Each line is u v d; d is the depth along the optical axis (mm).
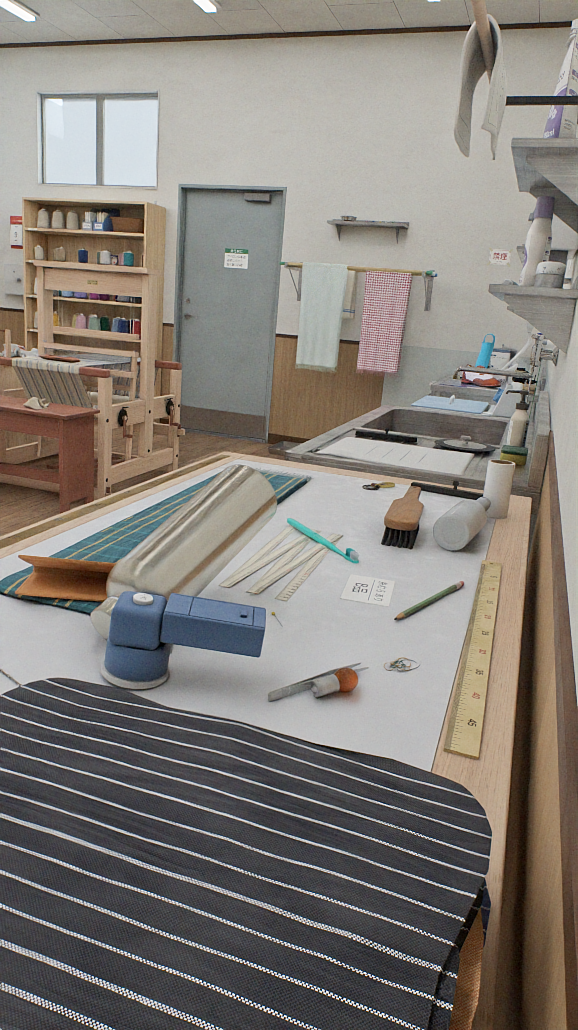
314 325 5497
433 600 887
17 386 4530
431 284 5456
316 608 845
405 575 978
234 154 5718
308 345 5511
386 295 5345
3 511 3749
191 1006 284
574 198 1486
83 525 1075
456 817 409
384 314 5383
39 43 6022
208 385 6349
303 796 413
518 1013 432
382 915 336
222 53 5561
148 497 1253
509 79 4966
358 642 766
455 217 5292
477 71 1112
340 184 5505
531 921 448
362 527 1181
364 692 666
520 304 1569
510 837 734
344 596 886
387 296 5342
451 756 578
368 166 5407
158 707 492
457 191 5246
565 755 372
